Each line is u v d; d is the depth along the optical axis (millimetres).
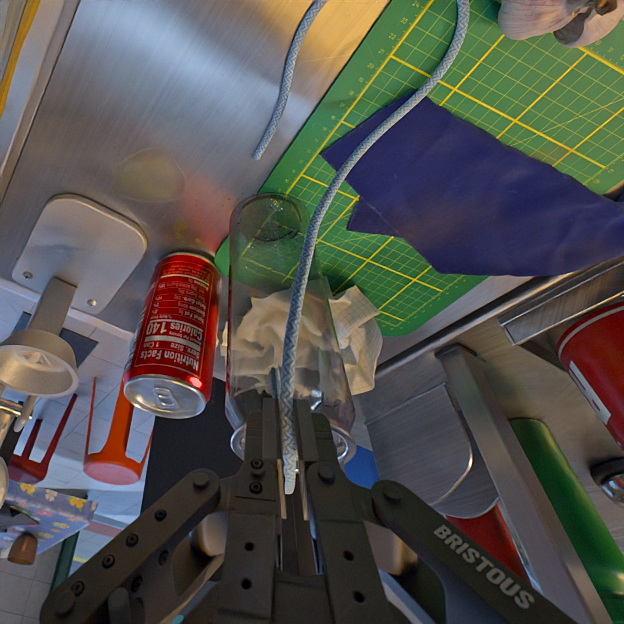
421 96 252
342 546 101
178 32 257
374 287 370
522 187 291
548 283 354
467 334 402
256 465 133
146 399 306
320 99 274
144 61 270
